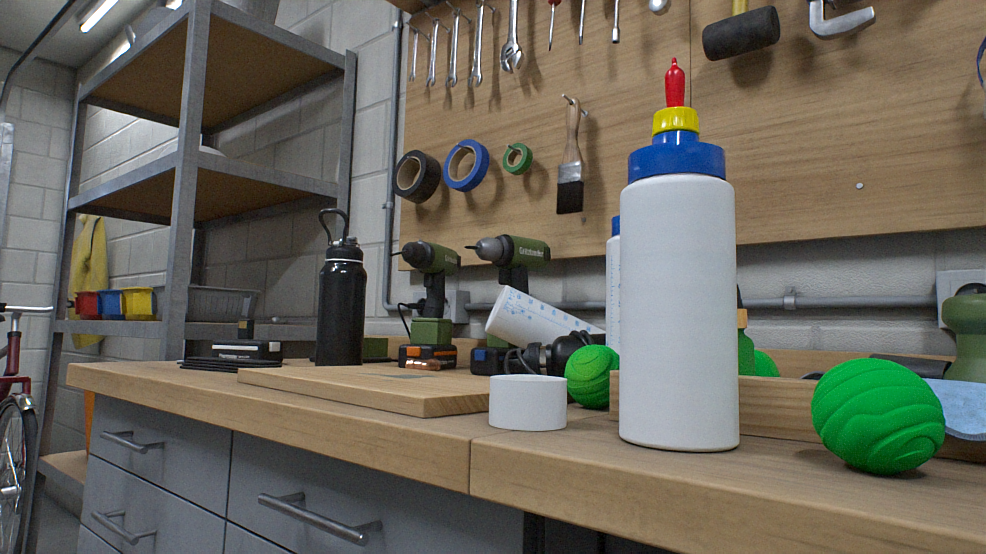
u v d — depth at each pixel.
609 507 0.337
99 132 3.377
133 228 2.849
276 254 1.923
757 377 0.466
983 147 0.734
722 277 0.394
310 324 1.750
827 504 0.269
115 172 3.116
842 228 0.824
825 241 0.872
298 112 1.923
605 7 1.123
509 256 1.028
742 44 0.876
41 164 3.670
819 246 0.876
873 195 0.803
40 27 3.318
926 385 0.325
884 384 0.321
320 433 0.530
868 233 0.803
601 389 0.571
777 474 0.325
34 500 1.859
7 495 2.151
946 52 0.768
